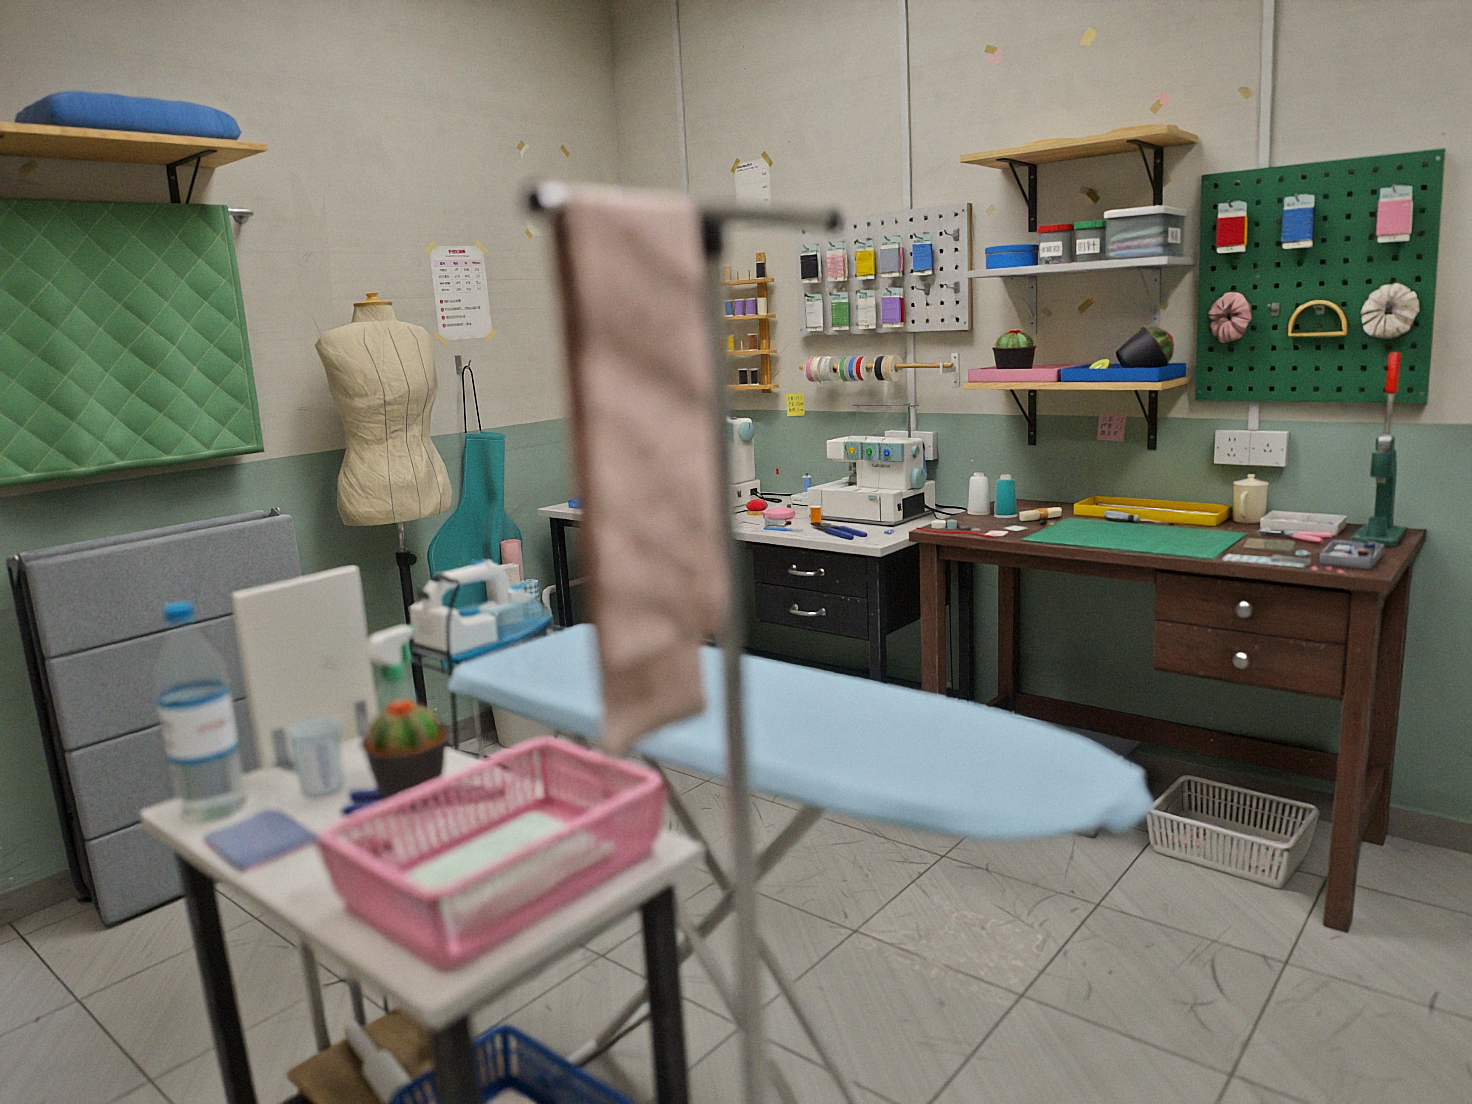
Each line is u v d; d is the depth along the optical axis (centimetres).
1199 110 253.7
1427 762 249.3
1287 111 241.4
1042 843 265.5
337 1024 208.1
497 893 107.2
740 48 337.8
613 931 236.9
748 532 298.2
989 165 280.5
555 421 370.9
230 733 142.0
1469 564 235.7
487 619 184.2
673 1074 132.8
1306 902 231.7
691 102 355.1
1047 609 307.2
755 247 349.9
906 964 218.8
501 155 341.9
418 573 333.3
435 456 304.4
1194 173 257.5
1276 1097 174.8
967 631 318.9
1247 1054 185.6
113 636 242.1
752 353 350.7
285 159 286.6
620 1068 192.0
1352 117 233.2
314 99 291.1
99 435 247.7
